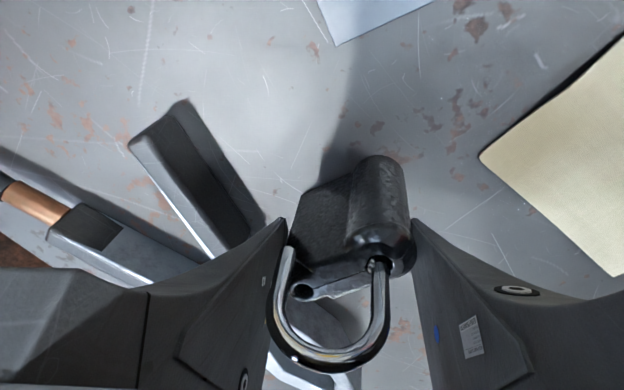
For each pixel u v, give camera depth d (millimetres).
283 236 146
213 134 173
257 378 116
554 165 157
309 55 148
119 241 203
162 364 59
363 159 168
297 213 169
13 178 204
